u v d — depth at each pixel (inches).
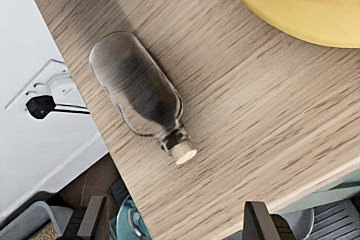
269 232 6.16
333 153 9.96
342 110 9.86
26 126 38.82
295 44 10.51
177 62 12.50
